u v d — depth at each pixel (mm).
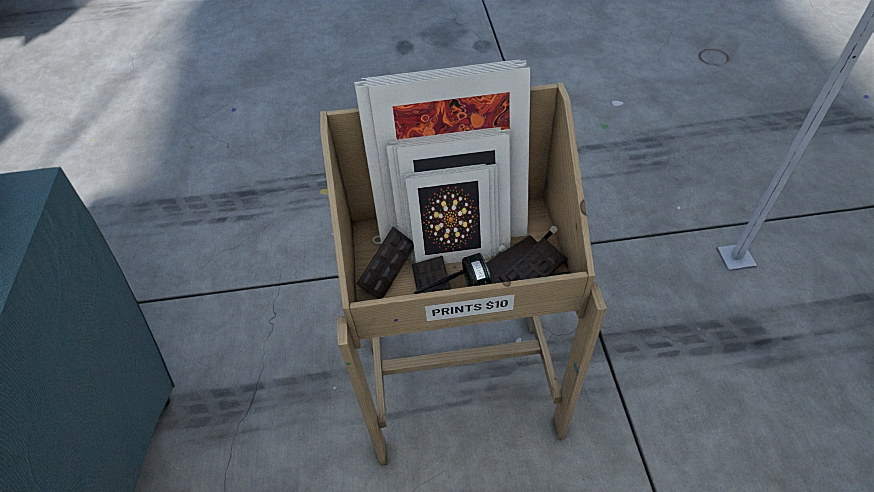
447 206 1113
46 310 1088
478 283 1075
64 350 1132
